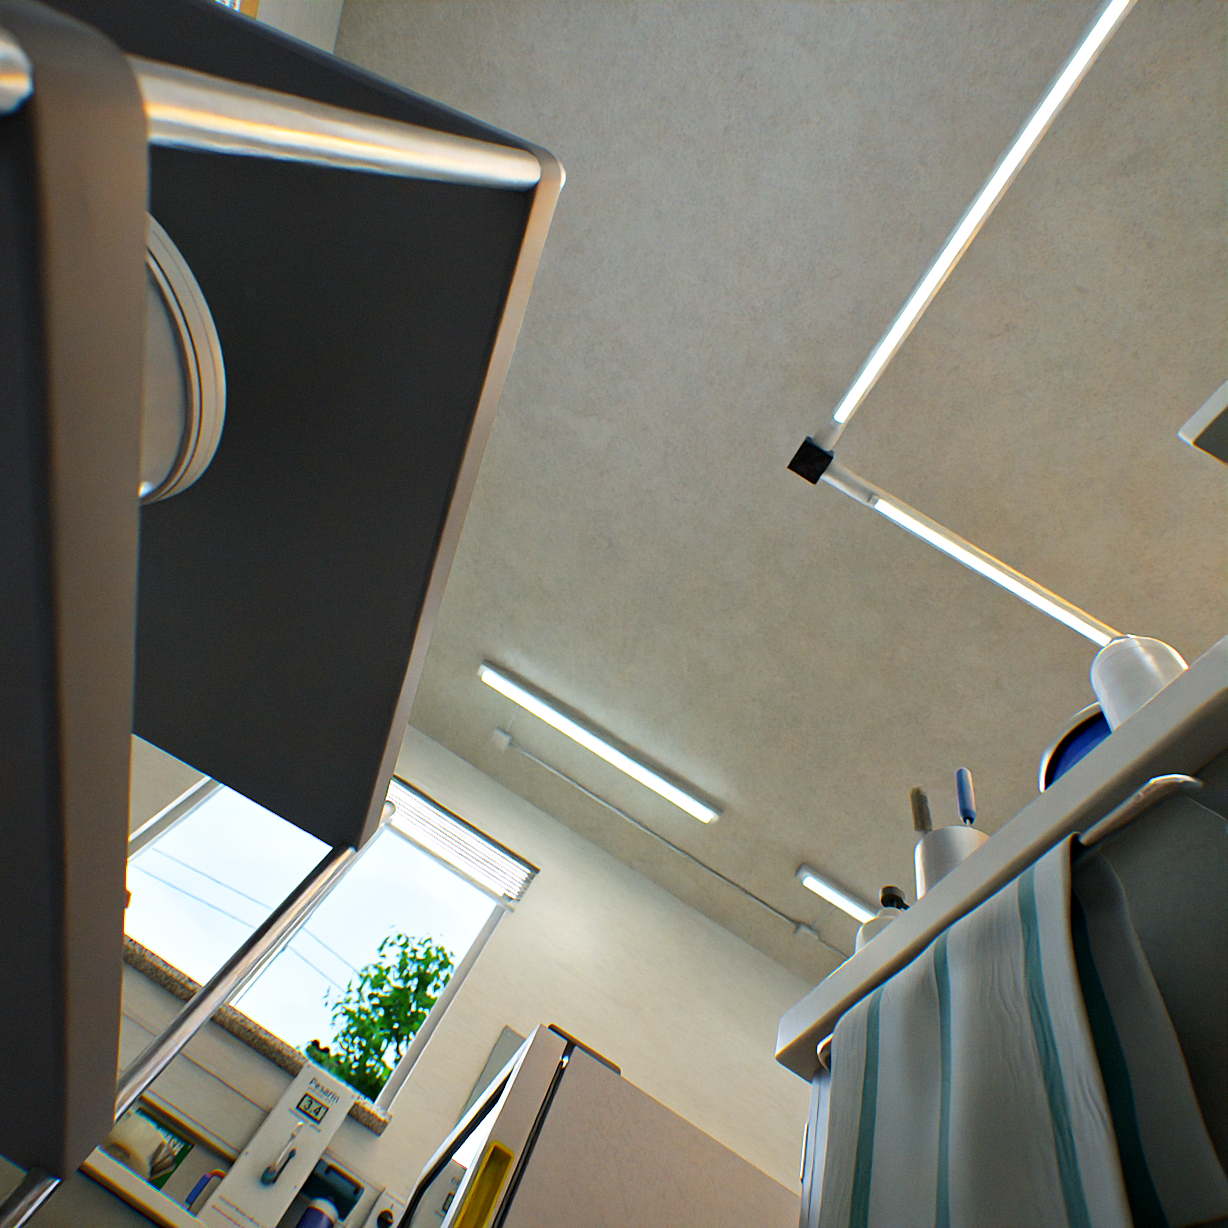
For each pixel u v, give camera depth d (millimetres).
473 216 539
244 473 700
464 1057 2782
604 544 3106
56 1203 1624
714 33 2289
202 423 494
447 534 671
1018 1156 410
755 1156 2976
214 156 583
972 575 2696
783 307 2536
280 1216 2029
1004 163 1835
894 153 2269
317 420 651
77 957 445
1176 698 566
